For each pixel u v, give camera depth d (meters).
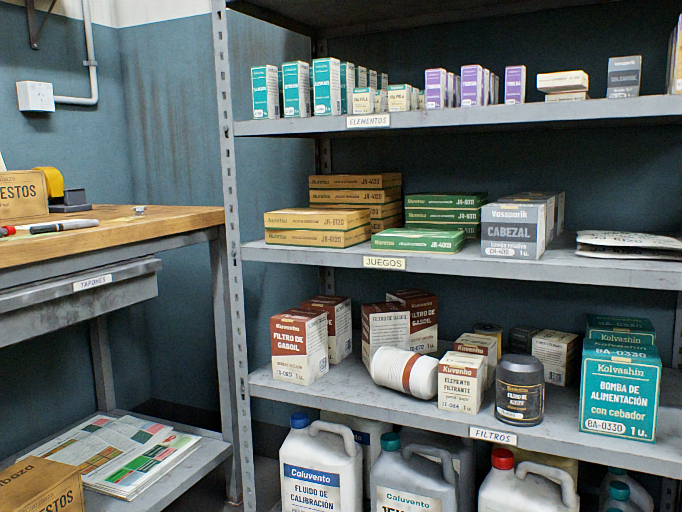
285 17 1.402
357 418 1.475
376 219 1.343
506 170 1.400
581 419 1.020
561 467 1.245
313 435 1.341
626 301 1.332
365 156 1.559
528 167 1.376
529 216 0.979
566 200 1.351
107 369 1.828
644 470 0.944
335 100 1.118
